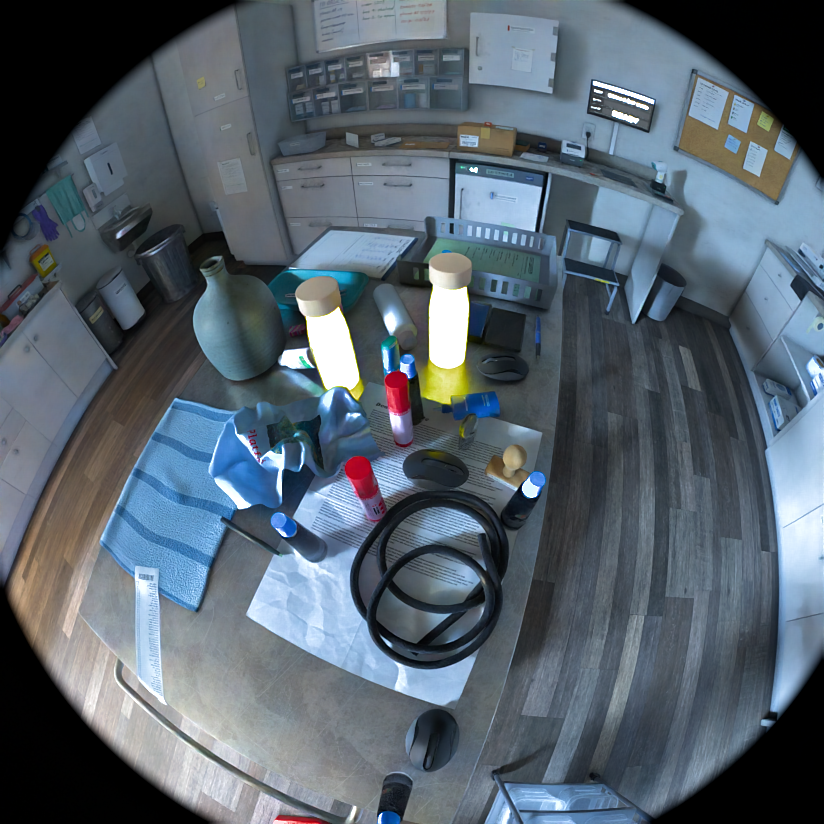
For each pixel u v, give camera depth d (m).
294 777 0.247
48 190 0.974
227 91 1.167
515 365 0.583
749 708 0.697
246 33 0.873
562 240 2.108
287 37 1.127
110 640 0.311
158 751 0.657
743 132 0.938
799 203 1.036
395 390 0.415
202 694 0.300
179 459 0.505
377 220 1.990
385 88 1.417
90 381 1.710
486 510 0.460
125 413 1.678
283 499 0.478
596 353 1.885
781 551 1.096
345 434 0.531
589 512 1.367
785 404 1.420
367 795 0.241
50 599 0.934
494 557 0.422
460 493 0.473
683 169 1.381
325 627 0.379
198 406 0.568
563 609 1.147
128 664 0.297
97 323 1.762
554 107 1.408
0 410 0.916
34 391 1.174
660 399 1.701
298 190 1.886
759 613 0.967
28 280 1.075
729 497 1.345
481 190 1.655
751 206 1.294
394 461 0.513
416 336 0.659
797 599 0.810
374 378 0.602
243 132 1.438
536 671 1.015
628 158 1.507
